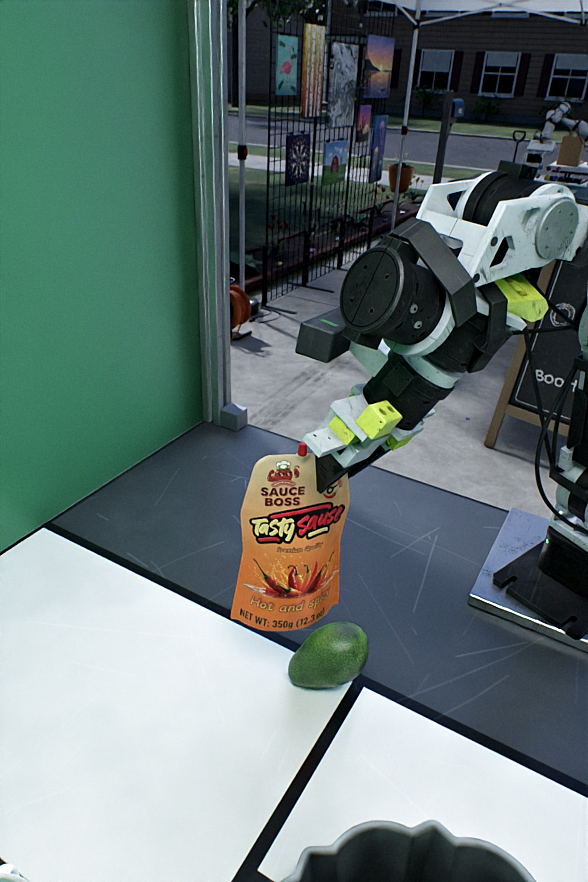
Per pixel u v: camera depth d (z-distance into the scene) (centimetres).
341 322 51.1
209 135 93.6
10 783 59.0
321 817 57.6
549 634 77.2
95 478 98.9
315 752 63.0
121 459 103.1
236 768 61.2
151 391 104.7
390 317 41.9
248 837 55.8
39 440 86.6
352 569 86.5
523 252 44.2
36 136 72.8
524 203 42.0
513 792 60.4
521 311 48.5
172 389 109.5
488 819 58.1
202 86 91.8
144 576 83.5
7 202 72.0
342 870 47.5
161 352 103.9
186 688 68.8
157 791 59.0
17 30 67.2
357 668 65.9
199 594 81.1
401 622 78.5
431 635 76.9
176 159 93.8
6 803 57.4
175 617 77.6
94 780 59.6
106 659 71.7
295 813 57.8
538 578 82.5
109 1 75.9
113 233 87.3
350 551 89.7
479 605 80.8
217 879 52.8
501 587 81.9
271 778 60.5
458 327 47.3
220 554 87.9
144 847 54.7
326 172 456.3
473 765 62.6
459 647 75.5
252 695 68.4
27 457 85.7
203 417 120.2
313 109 415.7
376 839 48.0
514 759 63.3
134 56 81.6
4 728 63.8
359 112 476.2
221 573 84.7
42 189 75.5
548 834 57.2
